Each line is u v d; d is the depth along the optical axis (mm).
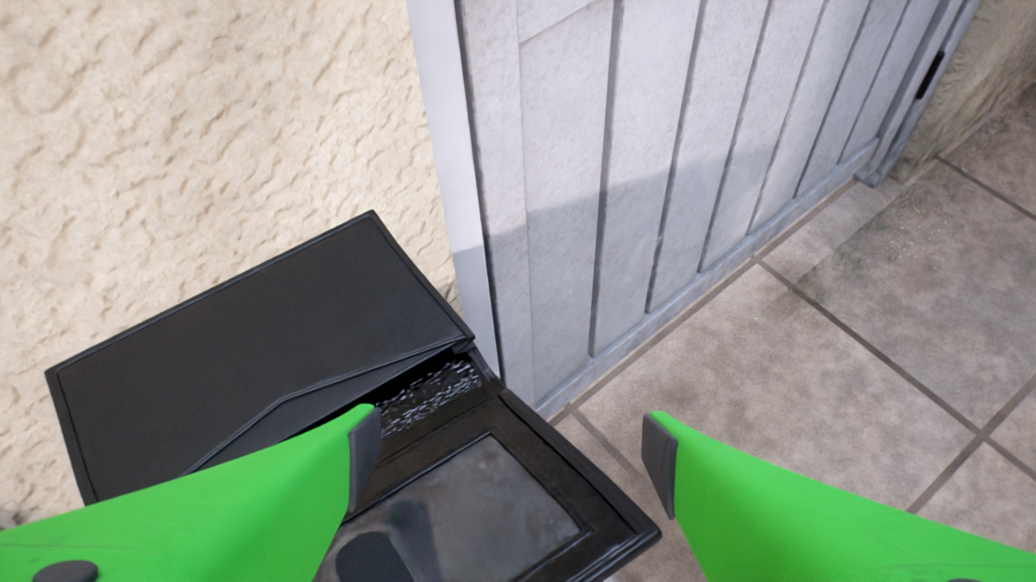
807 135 983
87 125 306
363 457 132
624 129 670
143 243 360
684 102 721
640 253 872
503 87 507
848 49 888
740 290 1220
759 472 100
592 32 552
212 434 162
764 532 85
